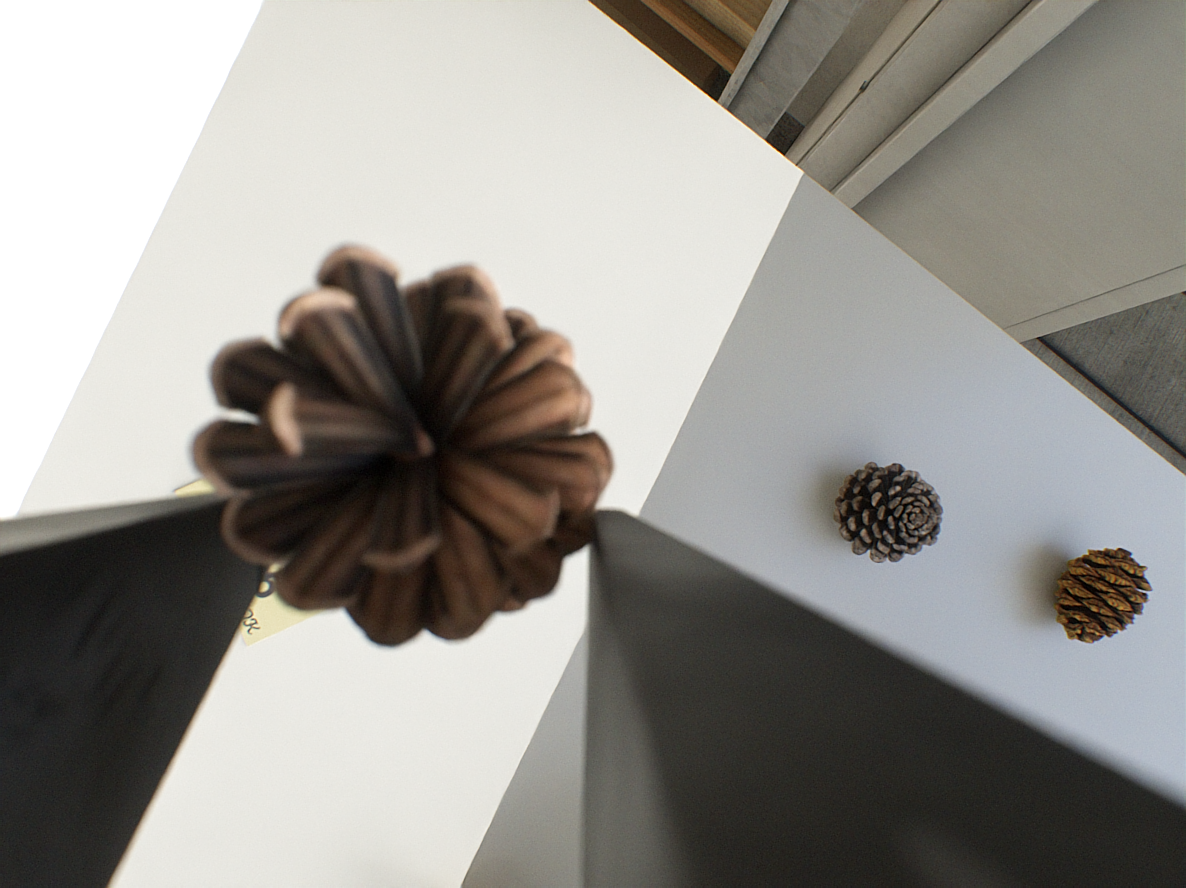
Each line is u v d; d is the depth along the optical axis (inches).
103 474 12.11
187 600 3.21
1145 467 16.05
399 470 3.03
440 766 12.75
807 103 42.84
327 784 12.38
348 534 2.99
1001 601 15.11
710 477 14.12
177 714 3.18
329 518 3.05
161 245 12.56
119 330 12.33
